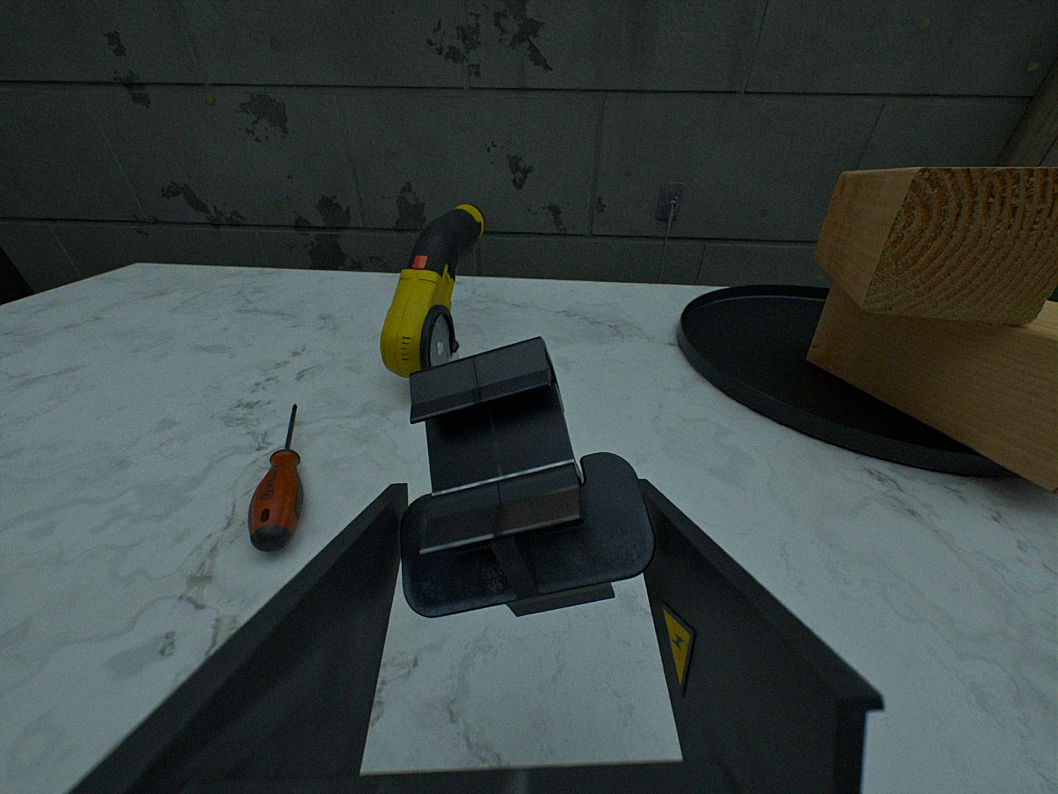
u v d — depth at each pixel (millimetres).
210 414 333
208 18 621
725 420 338
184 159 736
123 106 694
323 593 62
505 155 702
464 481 93
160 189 768
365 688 78
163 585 210
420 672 178
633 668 181
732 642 58
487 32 611
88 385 367
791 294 570
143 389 363
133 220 805
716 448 308
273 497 228
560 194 732
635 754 156
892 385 328
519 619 198
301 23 618
